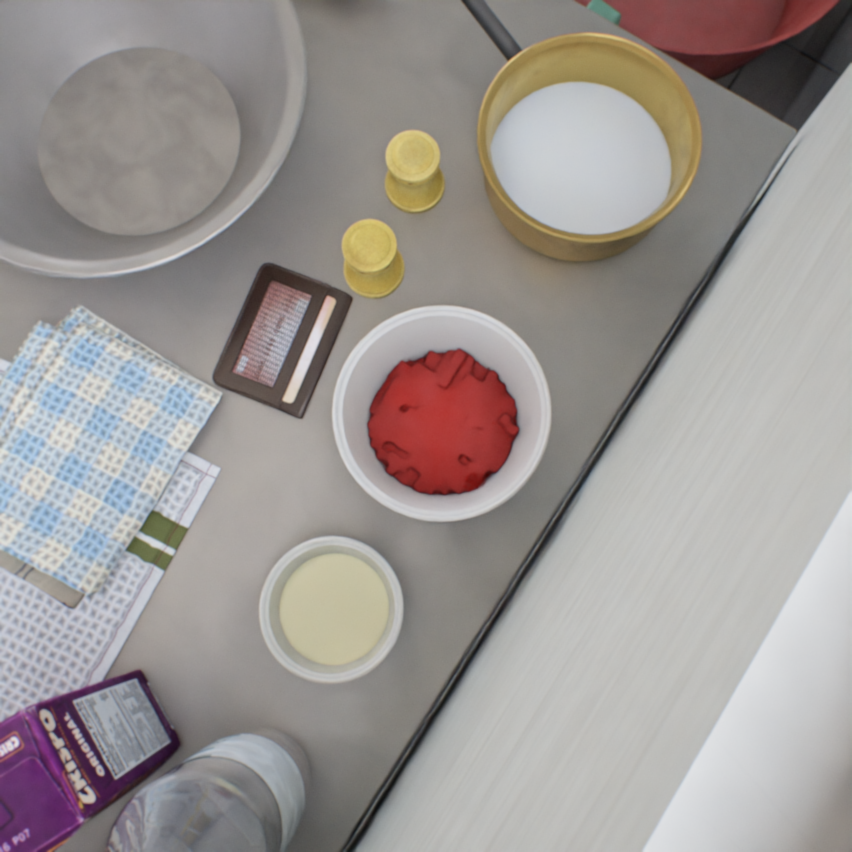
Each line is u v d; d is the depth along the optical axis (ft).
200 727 2.176
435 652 2.205
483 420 2.221
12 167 2.335
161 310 2.353
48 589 2.186
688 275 2.367
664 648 0.615
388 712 2.181
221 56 2.408
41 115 2.428
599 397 2.312
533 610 1.578
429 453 2.210
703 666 0.513
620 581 0.934
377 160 2.423
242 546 2.249
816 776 0.437
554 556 1.829
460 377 2.252
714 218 2.394
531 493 2.271
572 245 2.234
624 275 2.367
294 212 2.398
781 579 0.478
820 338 0.740
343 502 2.267
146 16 2.410
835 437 0.540
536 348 2.334
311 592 2.144
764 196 2.424
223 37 2.366
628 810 0.486
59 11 2.356
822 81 3.208
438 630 2.214
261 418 2.304
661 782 0.464
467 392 2.239
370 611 2.137
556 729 0.789
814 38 5.359
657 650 0.629
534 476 2.278
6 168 2.317
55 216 2.343
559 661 0.991
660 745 0.501
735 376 1.036
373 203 2.402
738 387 0.972
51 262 2.053
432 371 2.246
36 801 1.488
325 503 2.267
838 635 0.448
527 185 2.341
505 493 2.078
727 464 0.785
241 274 2.369
